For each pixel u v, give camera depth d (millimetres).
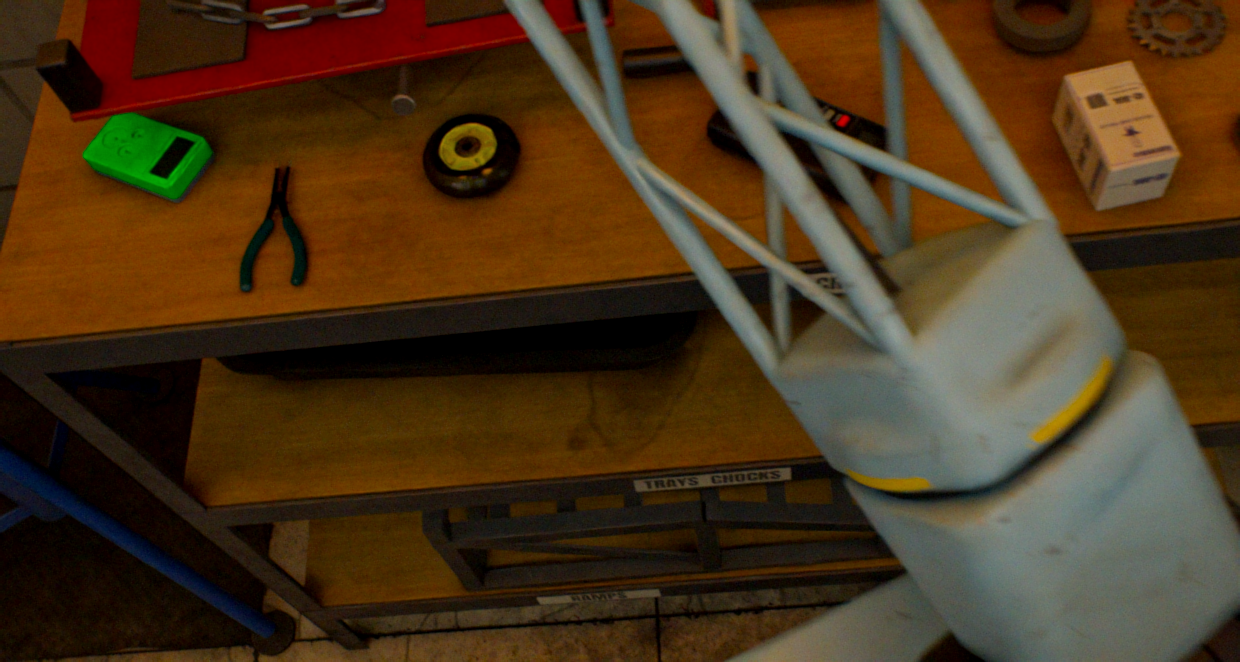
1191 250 872
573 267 905
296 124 1015
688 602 1713
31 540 1920
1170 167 828
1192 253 875
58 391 1018
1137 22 933
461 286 912
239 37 908
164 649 1799
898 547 445
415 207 955
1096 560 406
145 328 940
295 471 1267
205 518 1279
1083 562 404
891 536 440
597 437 1235
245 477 1273
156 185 977
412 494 1238
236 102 1038
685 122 956
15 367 978
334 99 1023
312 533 1629
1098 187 846
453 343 1310
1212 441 1173
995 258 398
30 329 952
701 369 1255
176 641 1802
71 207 1007
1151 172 830
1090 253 871
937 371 382
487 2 887
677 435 1223
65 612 1851
